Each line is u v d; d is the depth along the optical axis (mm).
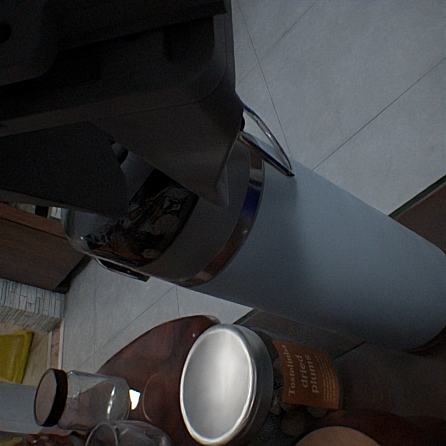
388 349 360
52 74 64
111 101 59
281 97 1526
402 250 263
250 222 193
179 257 188
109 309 1986
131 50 58
